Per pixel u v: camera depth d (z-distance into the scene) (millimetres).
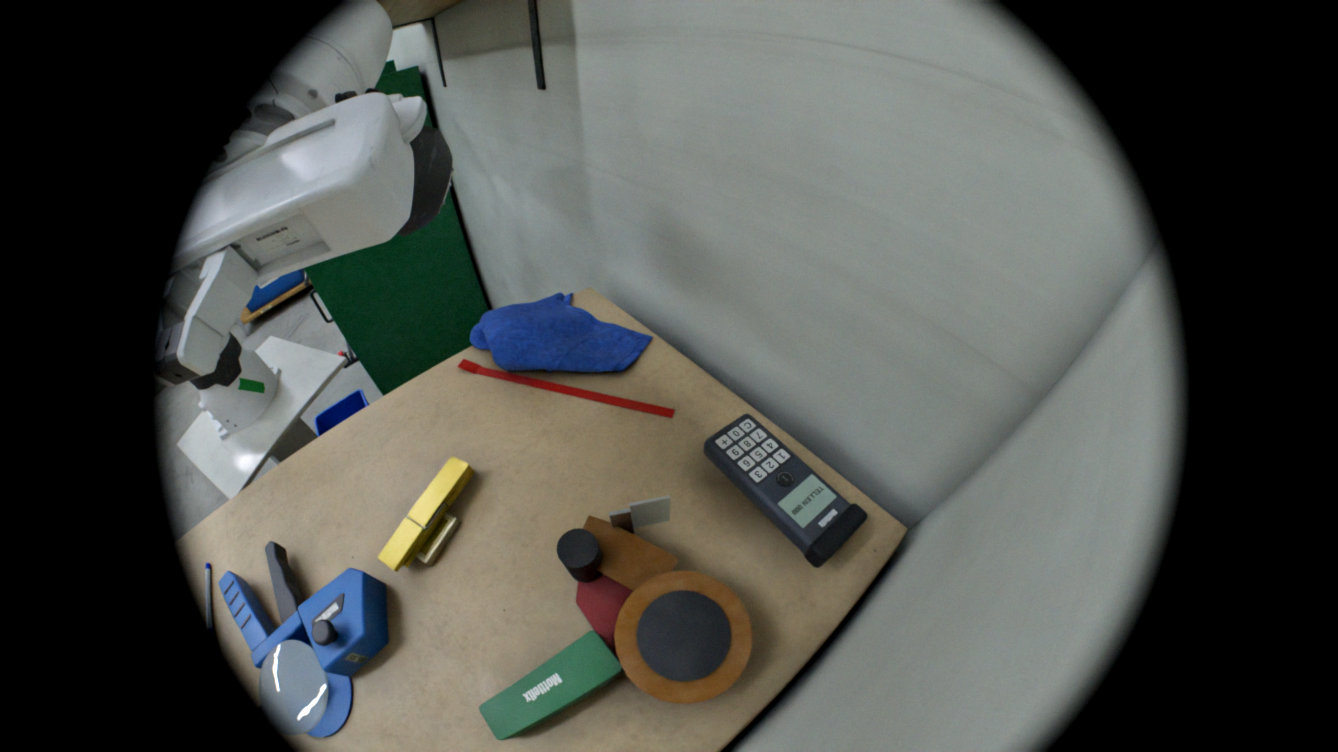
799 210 365
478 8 541
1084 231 184
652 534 414
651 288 638
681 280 569
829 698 223
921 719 112
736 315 521
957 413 341
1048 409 232
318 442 478
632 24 362
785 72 288
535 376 562
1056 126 164
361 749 245
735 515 428
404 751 253
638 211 555
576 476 459
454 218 1273
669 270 577
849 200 320
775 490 386
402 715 276
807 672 337
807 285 409
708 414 518
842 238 347
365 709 272
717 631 300
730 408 525
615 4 357
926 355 340
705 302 555
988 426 319
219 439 507
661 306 644
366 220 121
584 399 534
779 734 236
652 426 506
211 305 98
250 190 101
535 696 277
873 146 275
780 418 562
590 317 631
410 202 139
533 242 912
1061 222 195
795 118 310
